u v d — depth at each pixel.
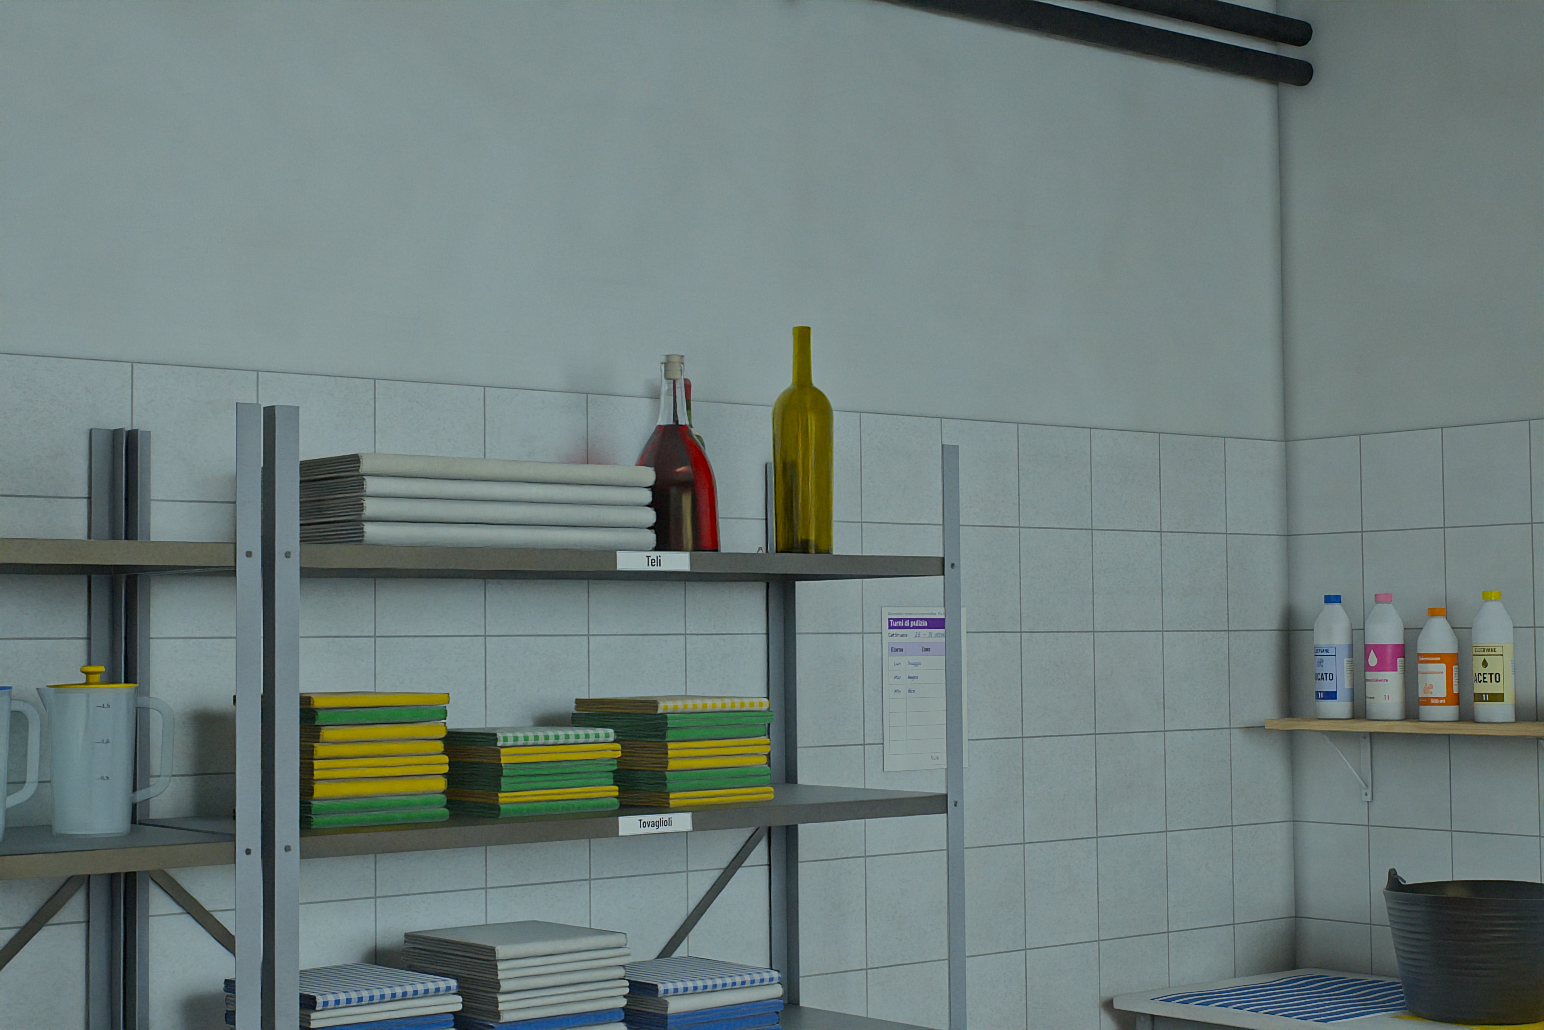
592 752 3.577
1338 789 5.048
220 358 3.638
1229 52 4.982
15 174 3.451
